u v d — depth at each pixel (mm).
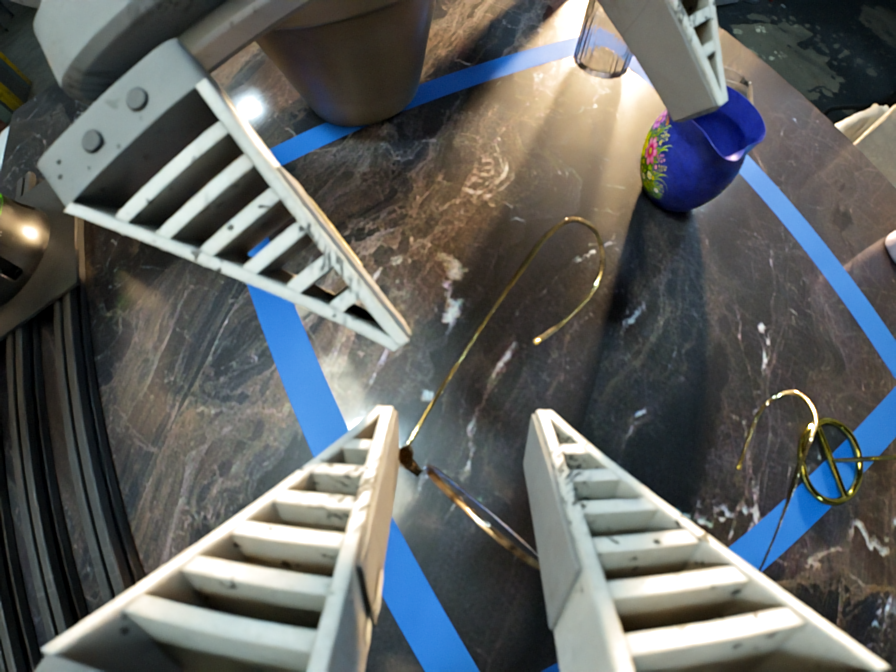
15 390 334
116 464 330
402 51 349
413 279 376
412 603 284
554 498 68
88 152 58
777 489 290
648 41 88
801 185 396
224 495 318
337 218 404
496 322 357
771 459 299
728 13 1871
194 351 365
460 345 352
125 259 411
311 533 57
